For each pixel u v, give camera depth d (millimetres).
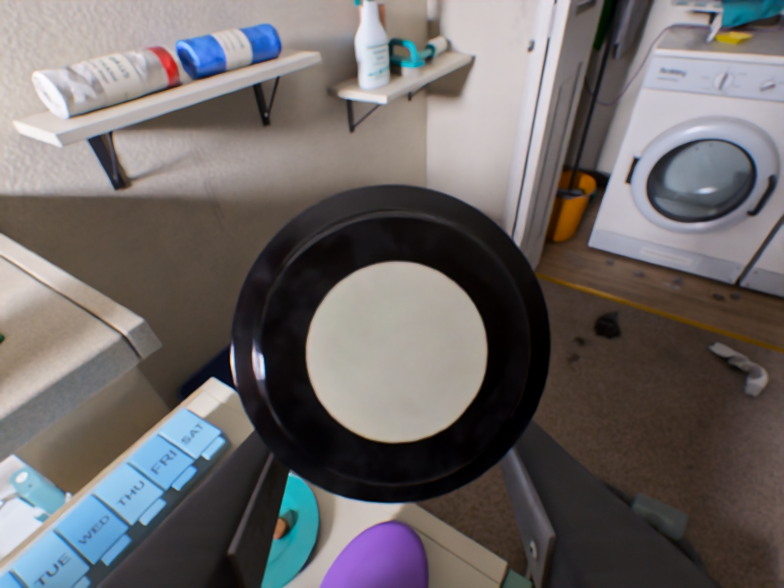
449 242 56
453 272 56
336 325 52
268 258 59
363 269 53
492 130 1536
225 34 749
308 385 55
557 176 1530
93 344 329
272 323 55
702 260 1706
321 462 55
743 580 944
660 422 1254
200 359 1051
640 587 52
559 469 72
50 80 549
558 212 1888
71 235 710
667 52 1370
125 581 55
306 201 1197
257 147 984
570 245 1981
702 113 1419
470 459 57
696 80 1371
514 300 57
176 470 322
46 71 554
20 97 595
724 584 940
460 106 1546
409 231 56
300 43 991
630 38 1755
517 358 57
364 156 1369
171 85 690
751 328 1533
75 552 281
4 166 605
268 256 59
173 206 851
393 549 269
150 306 882
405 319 53
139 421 426
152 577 56
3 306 369
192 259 933
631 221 1766
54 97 563
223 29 818
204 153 872
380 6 1054
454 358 53
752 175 1427
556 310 1643
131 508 301
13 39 569
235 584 62
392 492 61
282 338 55
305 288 55
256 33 789
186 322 976
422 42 1440
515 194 1310
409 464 56
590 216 2177
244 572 63
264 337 54
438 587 280
